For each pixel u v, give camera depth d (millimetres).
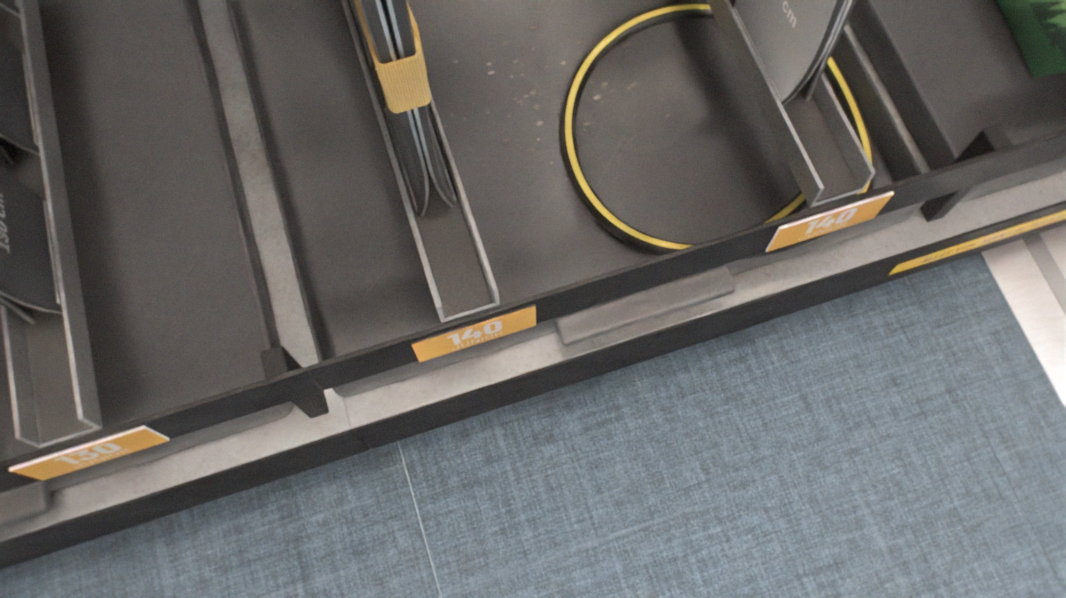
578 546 771
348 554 771
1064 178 751
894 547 769
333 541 775
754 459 796
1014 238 808
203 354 701
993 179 671
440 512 782
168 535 778
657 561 767
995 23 800
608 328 668
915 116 747
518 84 783
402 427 724
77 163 760
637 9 809
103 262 729
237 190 721
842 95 761
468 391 696
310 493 789
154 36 804
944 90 777
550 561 767
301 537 776
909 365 824
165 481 672
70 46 801
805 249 716
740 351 830
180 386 692
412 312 711
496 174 753
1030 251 855
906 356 827
